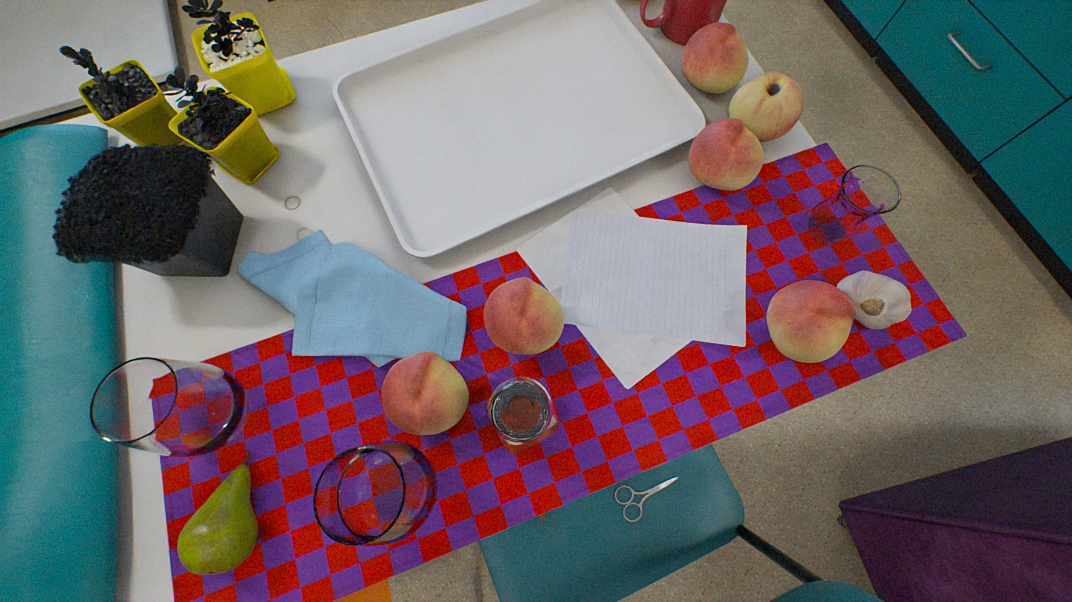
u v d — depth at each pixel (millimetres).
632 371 521
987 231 1394
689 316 541
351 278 547
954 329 533
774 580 1094
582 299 550
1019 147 1251
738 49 591
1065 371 1250
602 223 584
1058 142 1171
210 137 547
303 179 615
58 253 475
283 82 631
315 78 673
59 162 585
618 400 511
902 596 895
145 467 495
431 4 1745
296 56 688
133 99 568
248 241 585
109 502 466
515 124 637
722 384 515
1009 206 1383
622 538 725
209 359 532
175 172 493
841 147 1503
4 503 443
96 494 463
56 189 572
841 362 521
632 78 662
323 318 535
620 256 568
